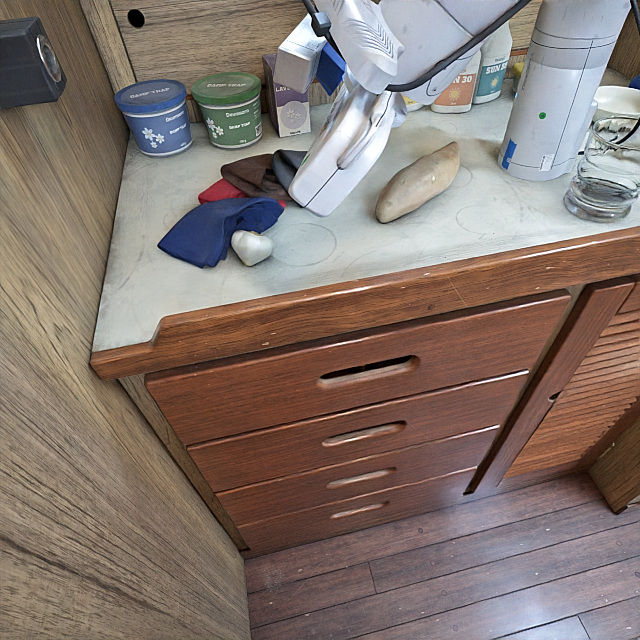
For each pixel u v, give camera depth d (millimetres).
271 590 1025
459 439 788
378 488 882
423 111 766
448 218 550
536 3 774
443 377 610
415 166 537
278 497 798
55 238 406
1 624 245
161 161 687
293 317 429
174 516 595
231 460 650
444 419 712
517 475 1030
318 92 787
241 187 569
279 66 302
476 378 634
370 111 289
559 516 1105
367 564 1052
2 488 268
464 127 717
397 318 468
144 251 533
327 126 332
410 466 832
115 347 431
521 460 966
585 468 1151
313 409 594
